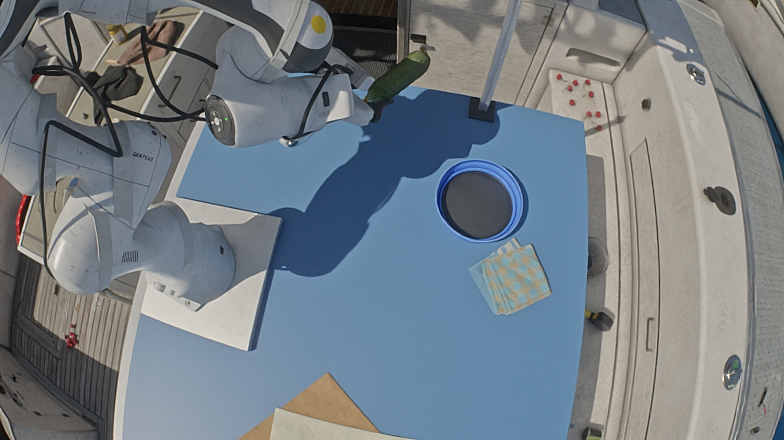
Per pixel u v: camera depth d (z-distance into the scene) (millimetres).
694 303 797
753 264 1656
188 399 635
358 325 703
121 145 374
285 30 379
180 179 812
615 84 1453
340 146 838
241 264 724
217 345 680
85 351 1456
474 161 800
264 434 619
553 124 870
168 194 798
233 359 671
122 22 310
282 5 371
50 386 1341
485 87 786
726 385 662
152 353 664
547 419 634
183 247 544
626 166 1326
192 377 653
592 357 1073
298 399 648
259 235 746
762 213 1786
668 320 905
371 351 686
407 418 641
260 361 673
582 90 1451
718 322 733
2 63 194
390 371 673
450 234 769
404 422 638
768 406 1273
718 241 816
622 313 1122
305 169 818
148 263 473
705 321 740
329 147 837
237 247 736
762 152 1980
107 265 385
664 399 807
